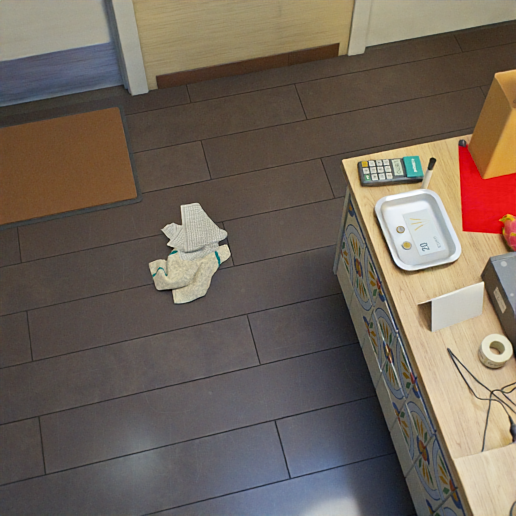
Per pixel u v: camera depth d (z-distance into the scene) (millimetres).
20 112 3269
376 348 2437
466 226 2113
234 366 2723
